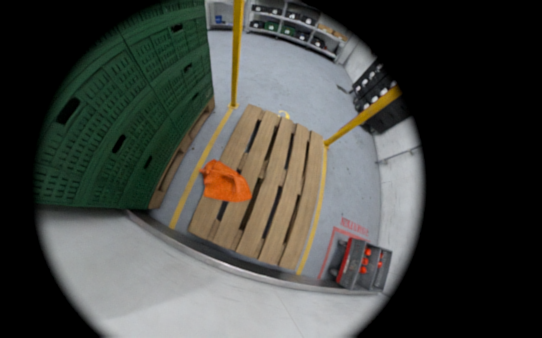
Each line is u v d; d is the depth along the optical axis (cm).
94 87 16.4
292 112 102.3
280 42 174.7
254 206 65.9
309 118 101.5
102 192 32.2
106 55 13.7
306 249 72.0
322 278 65.4
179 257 48.1
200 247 61.9
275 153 74.0
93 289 12.6
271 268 69.5
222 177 66.3
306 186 68.8
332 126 100.8
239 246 60.6
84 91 14.5
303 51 166.5
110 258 24.3
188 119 71.8
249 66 125.9
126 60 21.0
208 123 96.5
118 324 9.8
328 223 76.3
